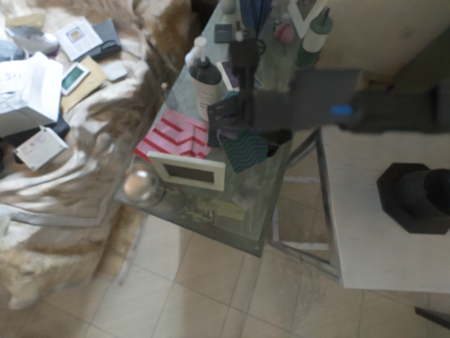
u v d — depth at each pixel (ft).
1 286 3.810
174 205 1.408
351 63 5.112
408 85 4.110
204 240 4.040
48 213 2.697
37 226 2.611
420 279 1.428
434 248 1.494
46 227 2.706
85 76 3.246
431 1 3.528
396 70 4.873
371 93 0.647
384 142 1.787
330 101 0.635
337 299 3.676
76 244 3.221
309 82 0.607
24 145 2.672
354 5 3.971
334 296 3.692
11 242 2.448
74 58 3.407
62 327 3.582
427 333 3.491
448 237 1.518
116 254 3.965
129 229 4.110
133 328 3.564
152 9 3.366
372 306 3.633
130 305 3.681
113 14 3.634
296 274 3.817
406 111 0.613
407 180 1.535
